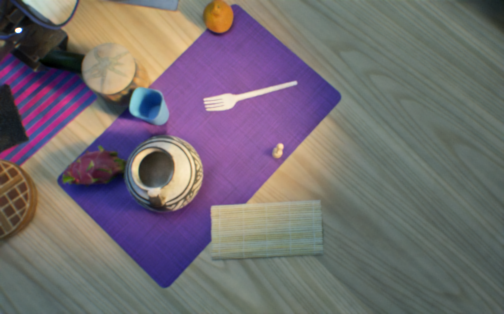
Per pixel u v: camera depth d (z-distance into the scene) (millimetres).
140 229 813
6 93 851
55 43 769
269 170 832
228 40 879
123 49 748
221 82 863
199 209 819
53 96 859
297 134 844
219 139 843
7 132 838
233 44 877
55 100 857
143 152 693
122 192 825
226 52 874
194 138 843
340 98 857
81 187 827
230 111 853
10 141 835
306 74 866
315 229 807
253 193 824
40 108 854
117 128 847
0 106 847
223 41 878
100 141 842
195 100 857
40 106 855
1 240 799
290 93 859
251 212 811
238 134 845
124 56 743
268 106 854
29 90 861
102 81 733
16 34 638
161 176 824
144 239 810
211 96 858
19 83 863
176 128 847
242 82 863
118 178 830
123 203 821
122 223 815
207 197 823
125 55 744
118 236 811
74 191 825
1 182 792
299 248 797
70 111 853
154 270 800
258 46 876
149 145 734
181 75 866
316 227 808
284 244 801
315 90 860
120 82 735
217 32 882
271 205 812
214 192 825
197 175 744
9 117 841
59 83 863
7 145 833
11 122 840
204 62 871
